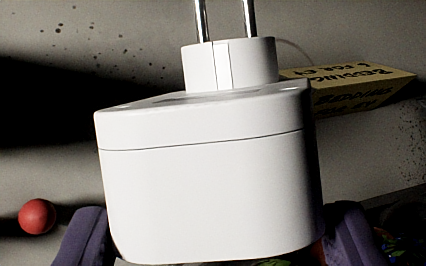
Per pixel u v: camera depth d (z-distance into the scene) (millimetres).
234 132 120
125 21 430
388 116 555
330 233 143
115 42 425
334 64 523
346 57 535
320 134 512
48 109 396
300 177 125
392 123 557
